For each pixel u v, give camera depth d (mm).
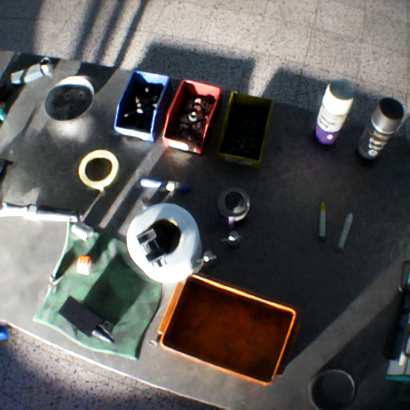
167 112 1140
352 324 901
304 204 1017
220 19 2359
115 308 951
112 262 992
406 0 2387
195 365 893
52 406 1622
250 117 1106
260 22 2333
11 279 991
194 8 2408
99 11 2463
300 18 2333
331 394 778
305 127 1096
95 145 1116
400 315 898
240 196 936
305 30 2294
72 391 1648
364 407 825
